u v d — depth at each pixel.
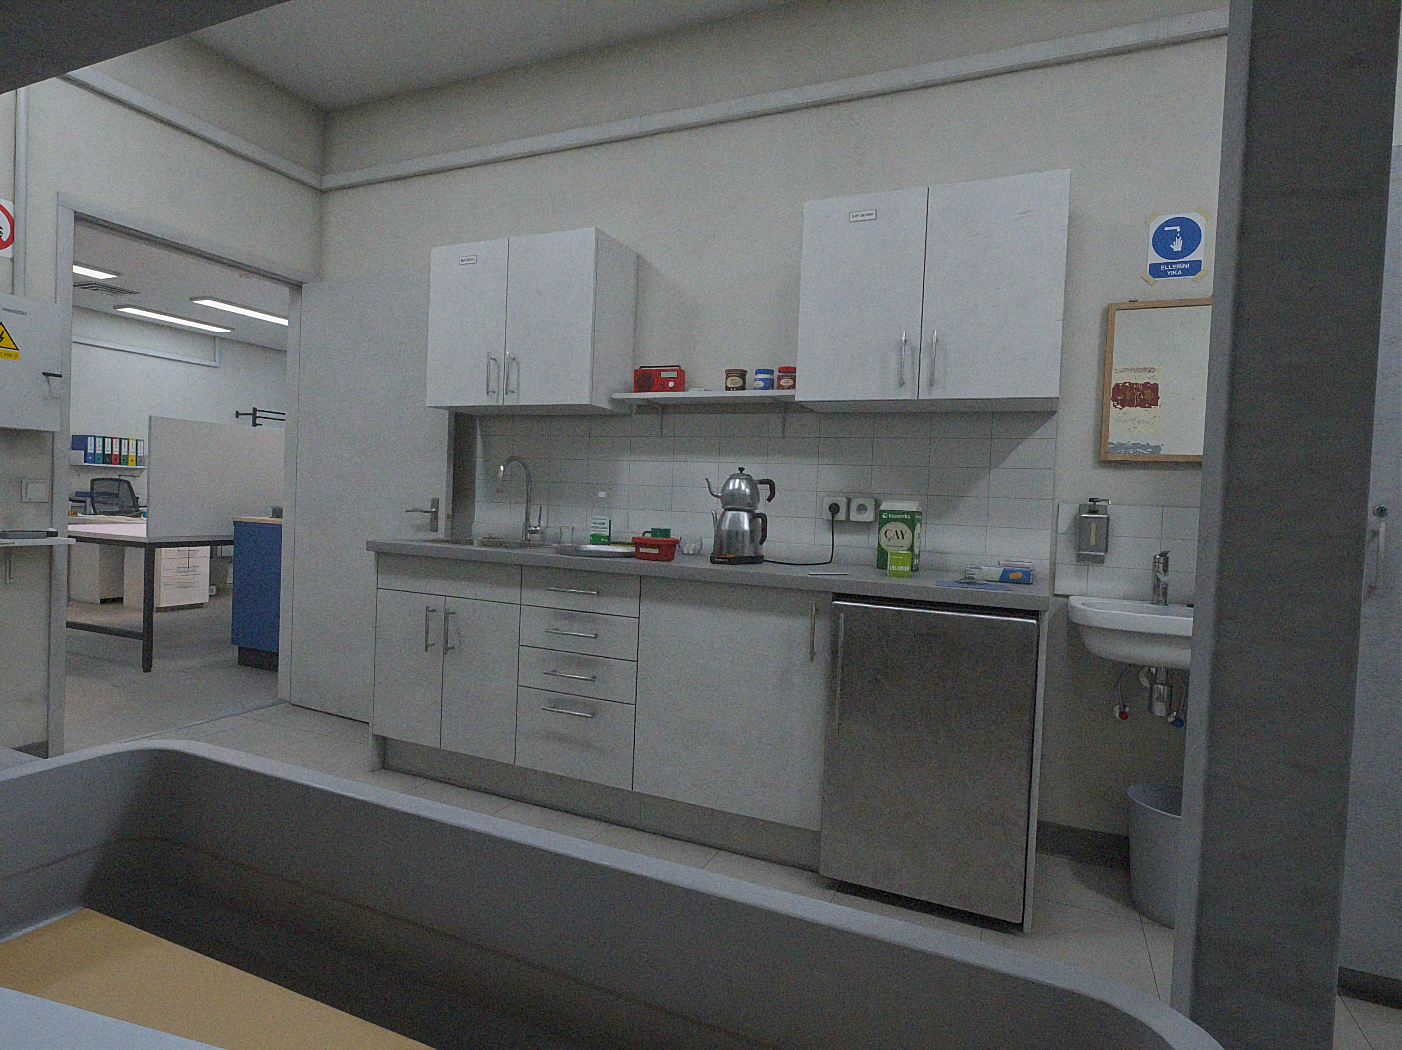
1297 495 0.186
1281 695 0.187
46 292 2.849
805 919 0.203
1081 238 2.493
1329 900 0.184
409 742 3.006
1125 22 2.437
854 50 2.788
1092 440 2.484
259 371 10.633
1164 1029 0.164
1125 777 2.454
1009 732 2.019
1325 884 0.184
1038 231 2.242
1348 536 0.182
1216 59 2.339
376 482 3.574
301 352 3.811
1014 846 2.016
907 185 2.716
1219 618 0.193
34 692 2.877
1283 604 0.187
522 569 2.700
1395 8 0.178
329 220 3.873
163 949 0.258
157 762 0.309
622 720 2.541
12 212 2.744
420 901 0.252
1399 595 1.762
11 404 2.672
